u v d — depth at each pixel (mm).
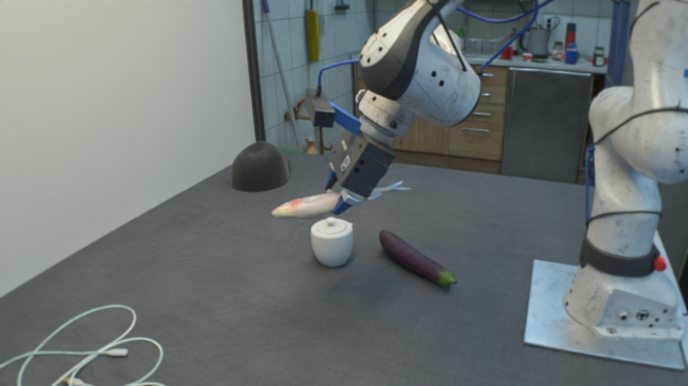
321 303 831
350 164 700
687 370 593
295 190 1336
